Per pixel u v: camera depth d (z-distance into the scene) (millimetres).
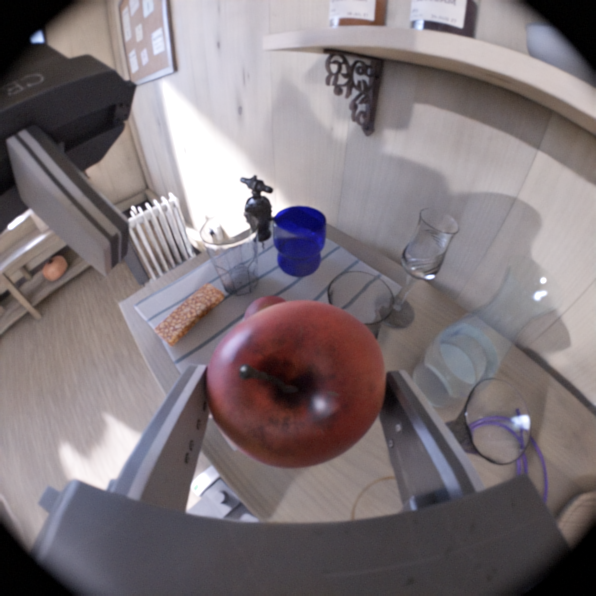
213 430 268
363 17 173
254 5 333
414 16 139
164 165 1344
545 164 214
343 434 68
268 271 439
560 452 209
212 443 257
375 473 237
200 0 386
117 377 1138
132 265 1187
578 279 243
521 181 257
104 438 916
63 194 52
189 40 530
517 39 134
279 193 705
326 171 534
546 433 234
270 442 67
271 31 367
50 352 1185
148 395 1093
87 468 798
